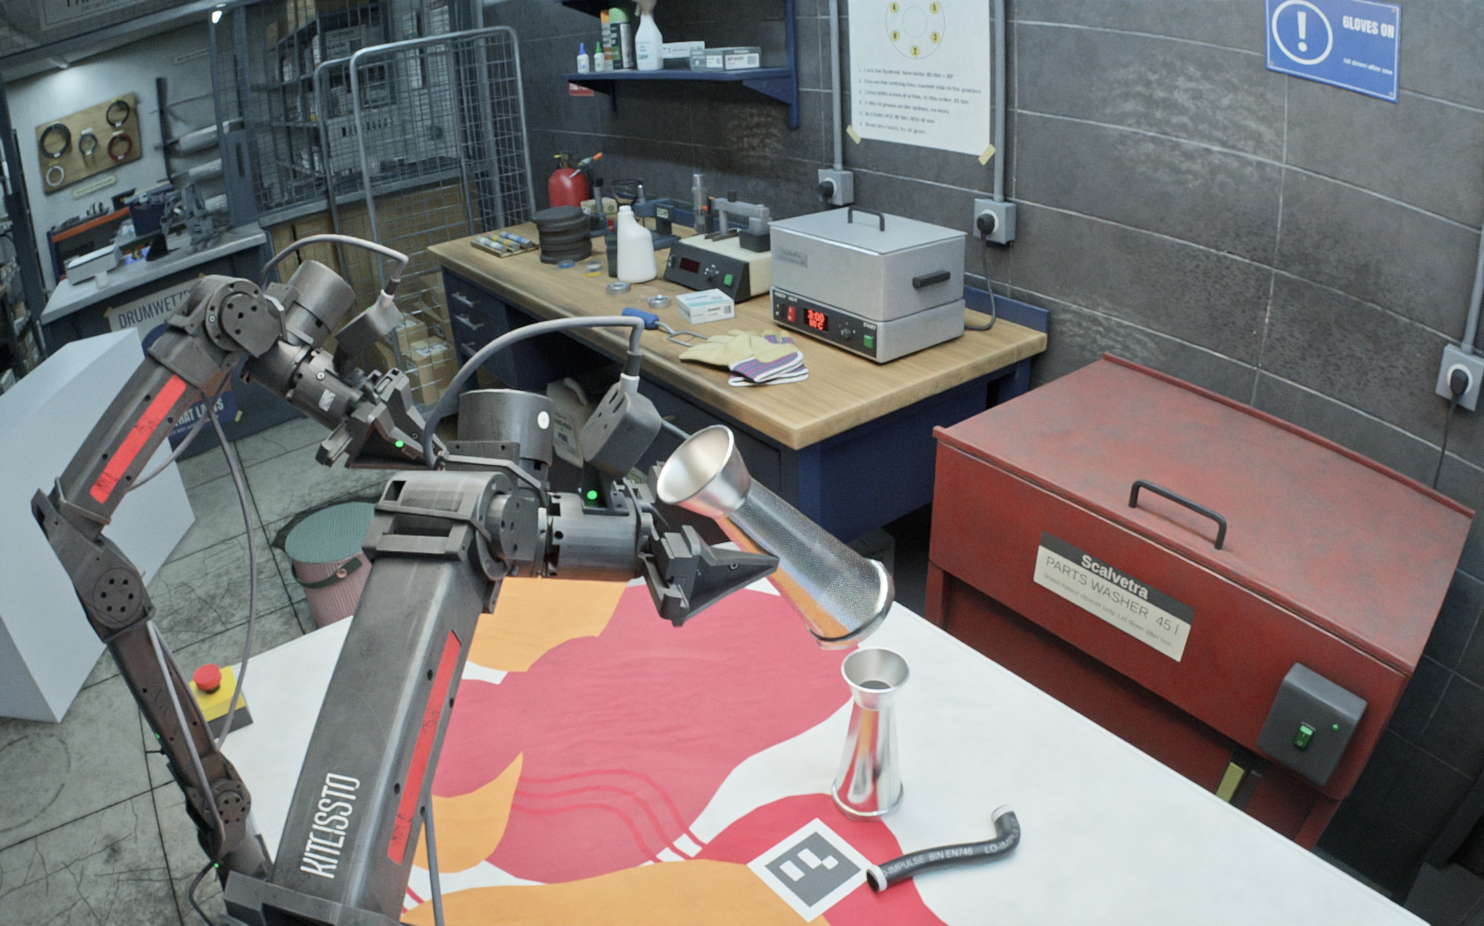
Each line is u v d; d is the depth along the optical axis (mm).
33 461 1997
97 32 2447
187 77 6103
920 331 1650
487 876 801
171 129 6222
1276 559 987
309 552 2192
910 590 2169
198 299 618
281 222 3455
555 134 3296
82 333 2975
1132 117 1429
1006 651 1394
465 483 456
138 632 608
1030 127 1628
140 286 3097
